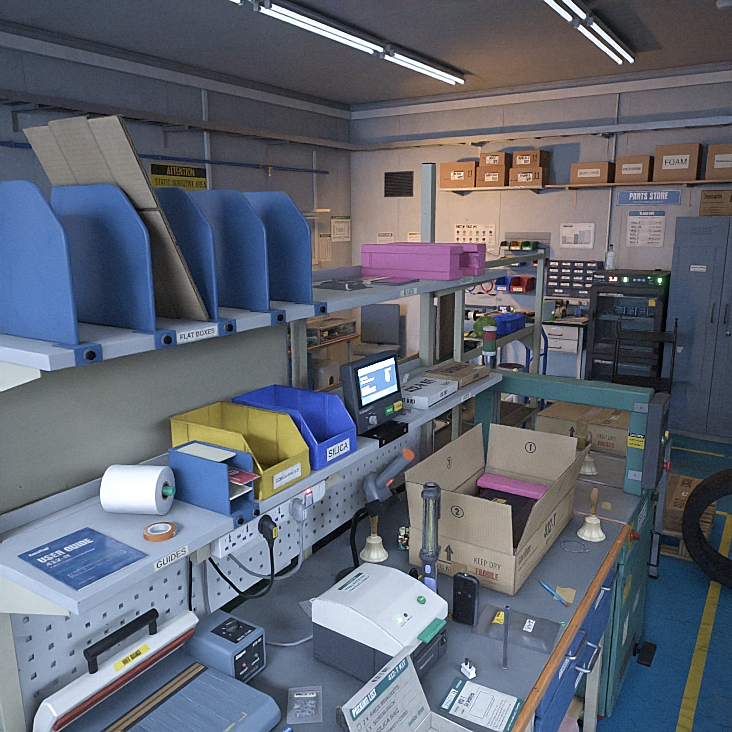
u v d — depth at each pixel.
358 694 1.127
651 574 3.341
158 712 1.228
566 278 6.020
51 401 1.214
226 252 1.229
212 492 1.174
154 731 1.181
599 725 2.379
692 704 2.478
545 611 1.625
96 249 1.024
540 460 2.157
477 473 2.211
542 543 1.857
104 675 1.168
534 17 4.018
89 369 1.273
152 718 1.212
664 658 2.737
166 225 0.987
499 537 1.666
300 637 1.530
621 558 2.124
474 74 5.615
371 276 1.903
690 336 5.287
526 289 6.209
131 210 0.963
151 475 1.142
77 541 1.072
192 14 3.917
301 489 1.319
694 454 5.072
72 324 0.876
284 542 1.769
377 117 6.923
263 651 1.405
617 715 2.426
